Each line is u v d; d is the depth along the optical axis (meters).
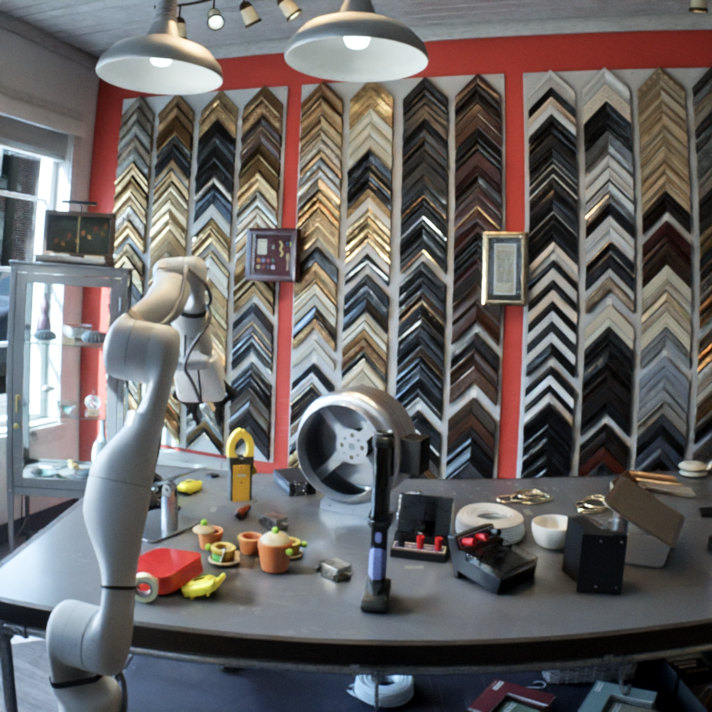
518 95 3.126
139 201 3.702
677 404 2.669
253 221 3.455
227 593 1.185
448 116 3.213
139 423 0.888
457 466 2.943
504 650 1.000
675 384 2.685
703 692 1.428
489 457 2.912
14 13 3.187
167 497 1.487
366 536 1.530
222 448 3.344
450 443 2.975
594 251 2.888
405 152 3.234
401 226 3.199
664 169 2.826
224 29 3.442
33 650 2.080
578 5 2.922
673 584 1.170
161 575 1.153
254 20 2.740
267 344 3.339
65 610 0.770
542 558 1.370
